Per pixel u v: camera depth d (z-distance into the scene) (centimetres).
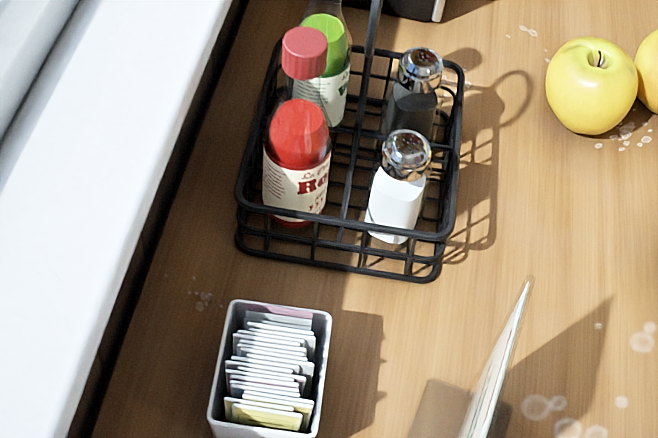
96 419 52.8
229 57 74.1
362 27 77.9
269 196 59.8
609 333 59.8
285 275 60.9
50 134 45.9
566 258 63.7
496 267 62.7
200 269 60.6
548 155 70.0
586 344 59.1
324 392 55.4
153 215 63.1
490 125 71.6
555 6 82.2
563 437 54.5
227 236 62.6
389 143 56.5
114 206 43.3
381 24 78.3
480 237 64.3
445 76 74.8
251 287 60.0
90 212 42.9
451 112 69.2
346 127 69.5
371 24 50.5
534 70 76.2
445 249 63.4
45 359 37.6
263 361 49.1
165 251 61.3
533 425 54.9
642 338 59.6
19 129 45.9
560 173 68.9
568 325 60.0
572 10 82.1
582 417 55.5
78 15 52.0
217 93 71.4
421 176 56.9
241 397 49.0
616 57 67.5
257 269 61.0
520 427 54.8
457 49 77.1
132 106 47.6
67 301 39.6
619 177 69.1
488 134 70.9
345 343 57.9
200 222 63.1
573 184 68.3
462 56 76.6
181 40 51.2
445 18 79.6
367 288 60.8
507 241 64.2
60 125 46.3
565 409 55.8
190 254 61.3
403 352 57.8
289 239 62.2
